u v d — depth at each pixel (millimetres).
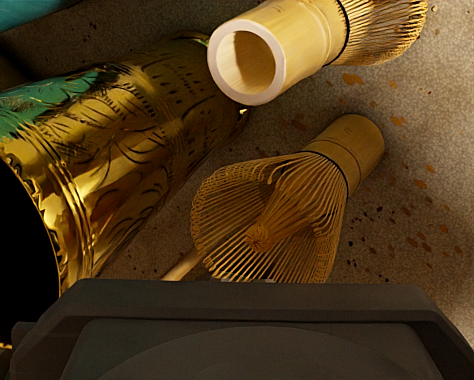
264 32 276
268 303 206
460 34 355
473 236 392
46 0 385
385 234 416
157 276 507
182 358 133
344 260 435
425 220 402
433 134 381
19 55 489
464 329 416
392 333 193
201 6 414
